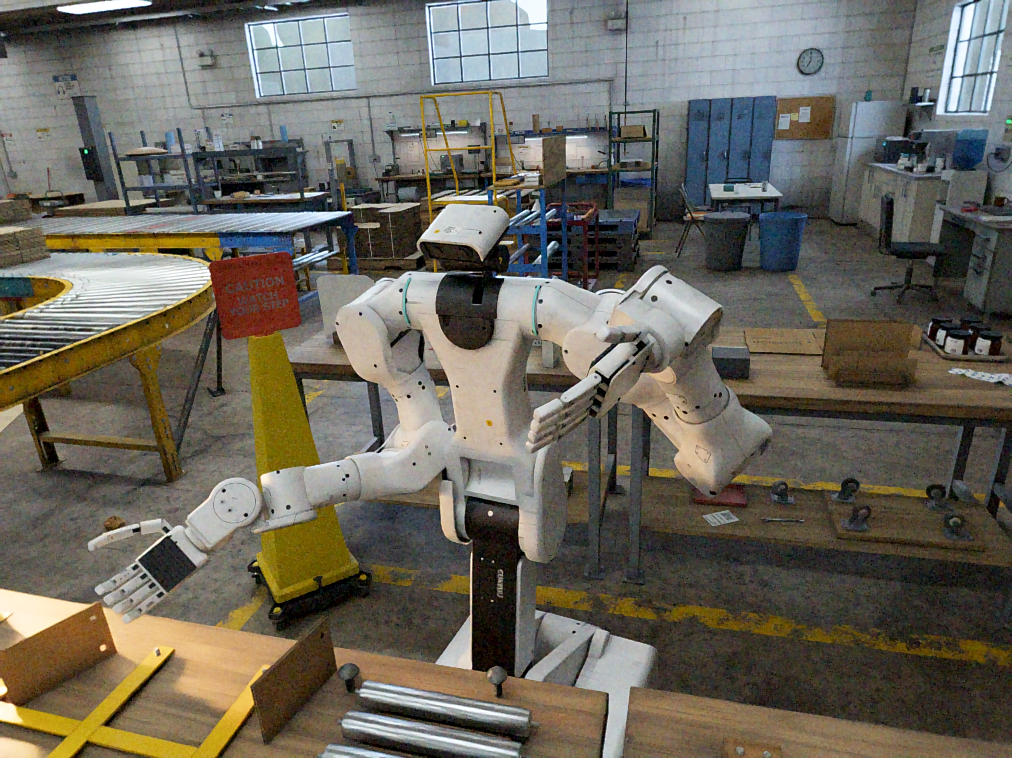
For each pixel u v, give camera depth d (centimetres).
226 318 211.2
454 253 104.4
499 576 132.4
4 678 98.2
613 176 1090.4
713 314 78.3
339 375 254.2
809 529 241.6
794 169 1029.0
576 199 1129.6
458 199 618.3
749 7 967.1
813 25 955.2
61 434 358.3
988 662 207.7
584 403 70.7
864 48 949.6
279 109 1205.2
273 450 223.8
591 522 248.9
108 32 1235.0
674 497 266.3
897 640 218.3
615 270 759.5
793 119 1003.3
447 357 115.7
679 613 235.5
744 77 1001.1
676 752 86.0
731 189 801.1
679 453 104.0
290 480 112.9
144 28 1214.3
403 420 130.0
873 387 213.4
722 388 92.2
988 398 201.4
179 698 100.9
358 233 830.4
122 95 1274.8
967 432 264.0
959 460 268.7
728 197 756.9
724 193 787.6
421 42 1100.8
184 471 353.5
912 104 846.2
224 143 1224.6
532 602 139.4
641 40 1018.1
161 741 92.3
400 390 127.0
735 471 104.5
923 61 877.9
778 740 86.9
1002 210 551.1
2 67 1319.6
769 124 973.6
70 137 1338.3
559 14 1033.7
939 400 201.8
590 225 790.7
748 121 979.1
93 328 307.3
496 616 134.7
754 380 224.0
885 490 303.4
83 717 98.3
